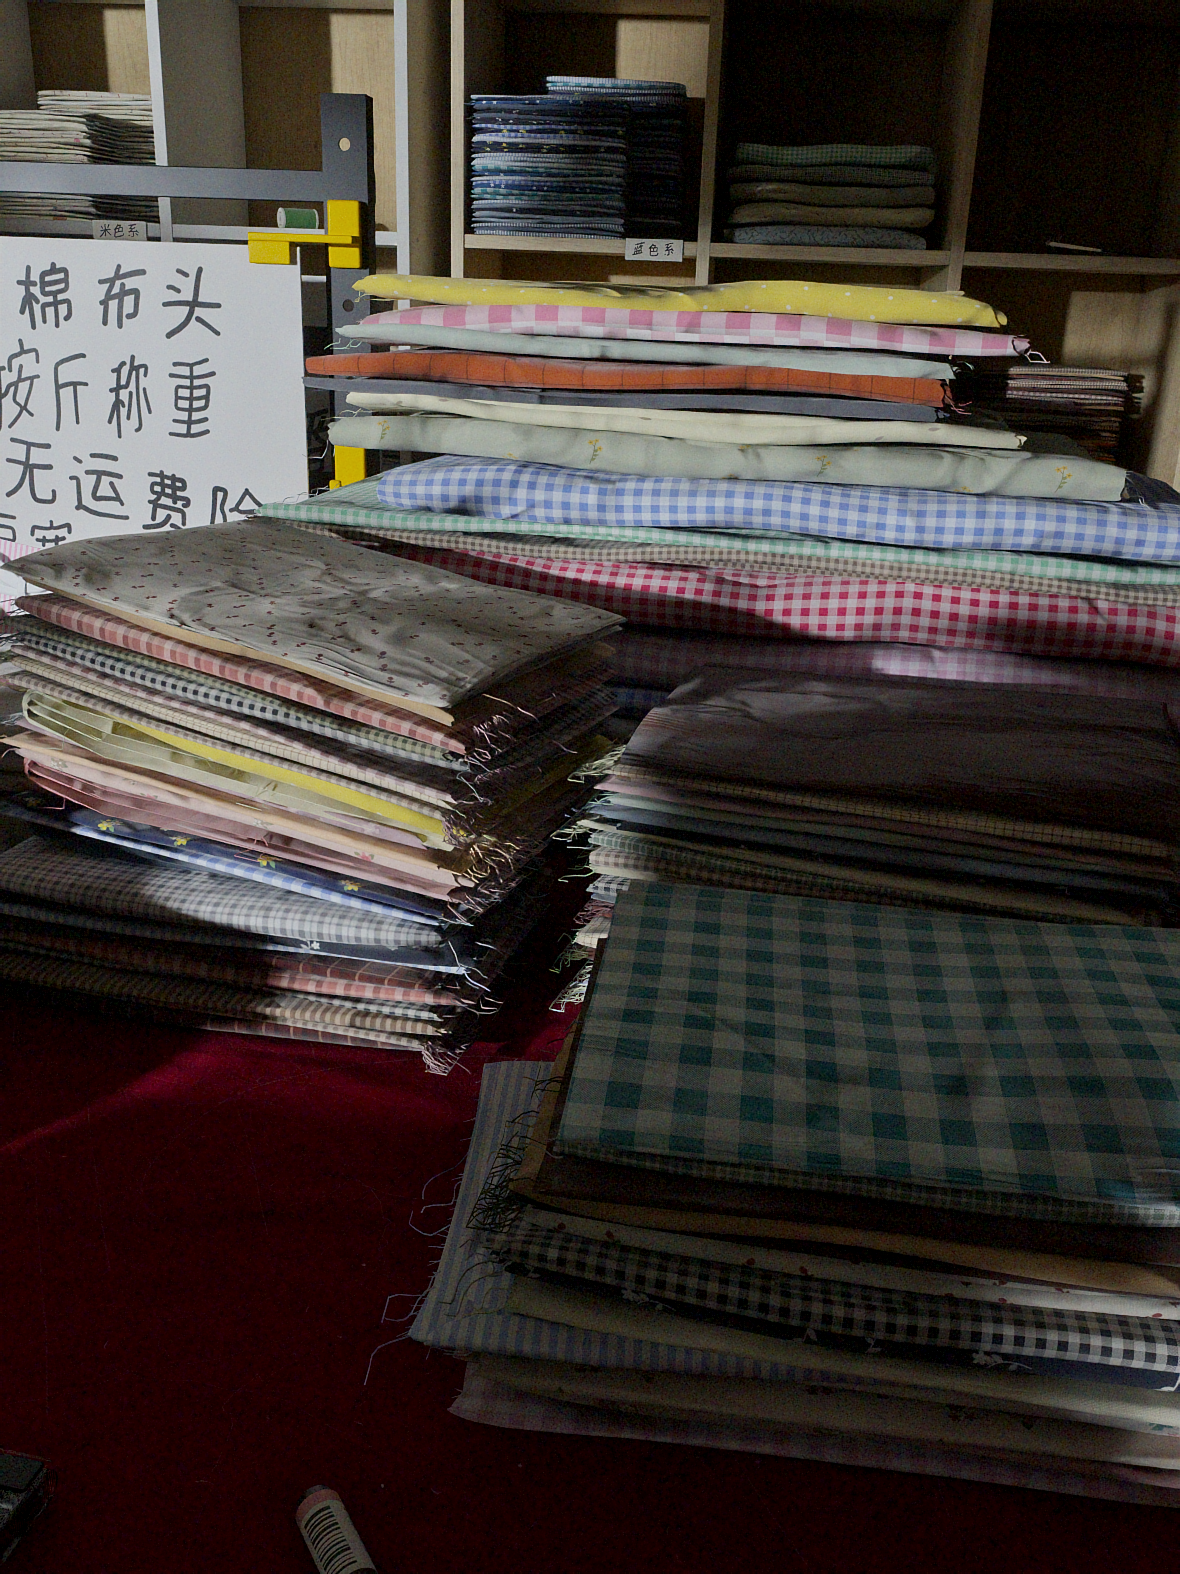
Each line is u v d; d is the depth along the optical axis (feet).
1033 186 7.225
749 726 1.888
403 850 1.763
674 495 2.237
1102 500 2.166
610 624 2.032
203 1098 1.748
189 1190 1.575
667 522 2.267
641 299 2.261
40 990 1.948
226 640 1.753
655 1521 1.178
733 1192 1.161
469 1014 1.959
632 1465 1.233
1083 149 7.144
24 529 3.332
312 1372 1.323
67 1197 1.556
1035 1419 1.215
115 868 1.921
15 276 3.132
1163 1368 1.123
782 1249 1.176
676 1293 1.178
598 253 6.848
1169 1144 1.153
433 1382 1.317
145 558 1.971
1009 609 2.232
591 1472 1.224
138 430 3.222
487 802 1.798
